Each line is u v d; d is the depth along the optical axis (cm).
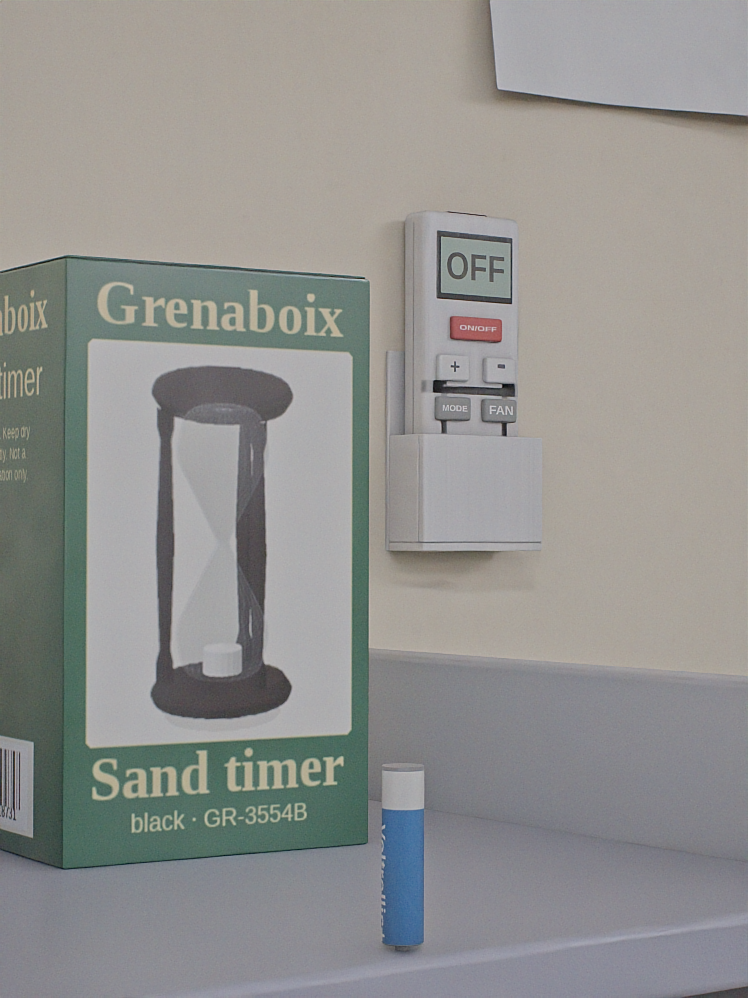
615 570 114.6
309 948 54.2
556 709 76.1
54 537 67.2
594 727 74.6
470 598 109.0
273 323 70.6
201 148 100.2
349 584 72.0
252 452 70.1
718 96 117.5
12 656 69.8
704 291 118.6
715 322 119.0
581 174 113.6
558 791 76.0
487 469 105.9
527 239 111.4
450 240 105.6
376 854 70.0
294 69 103.2
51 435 67.5
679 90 116.2
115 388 67.6
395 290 106.5
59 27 96.1
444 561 108.1
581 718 75.1
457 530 104.8
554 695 76.2
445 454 104.4
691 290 118.0
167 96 99.2
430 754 81.7
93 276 67.3
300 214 103.4
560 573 112.5
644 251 116.1
